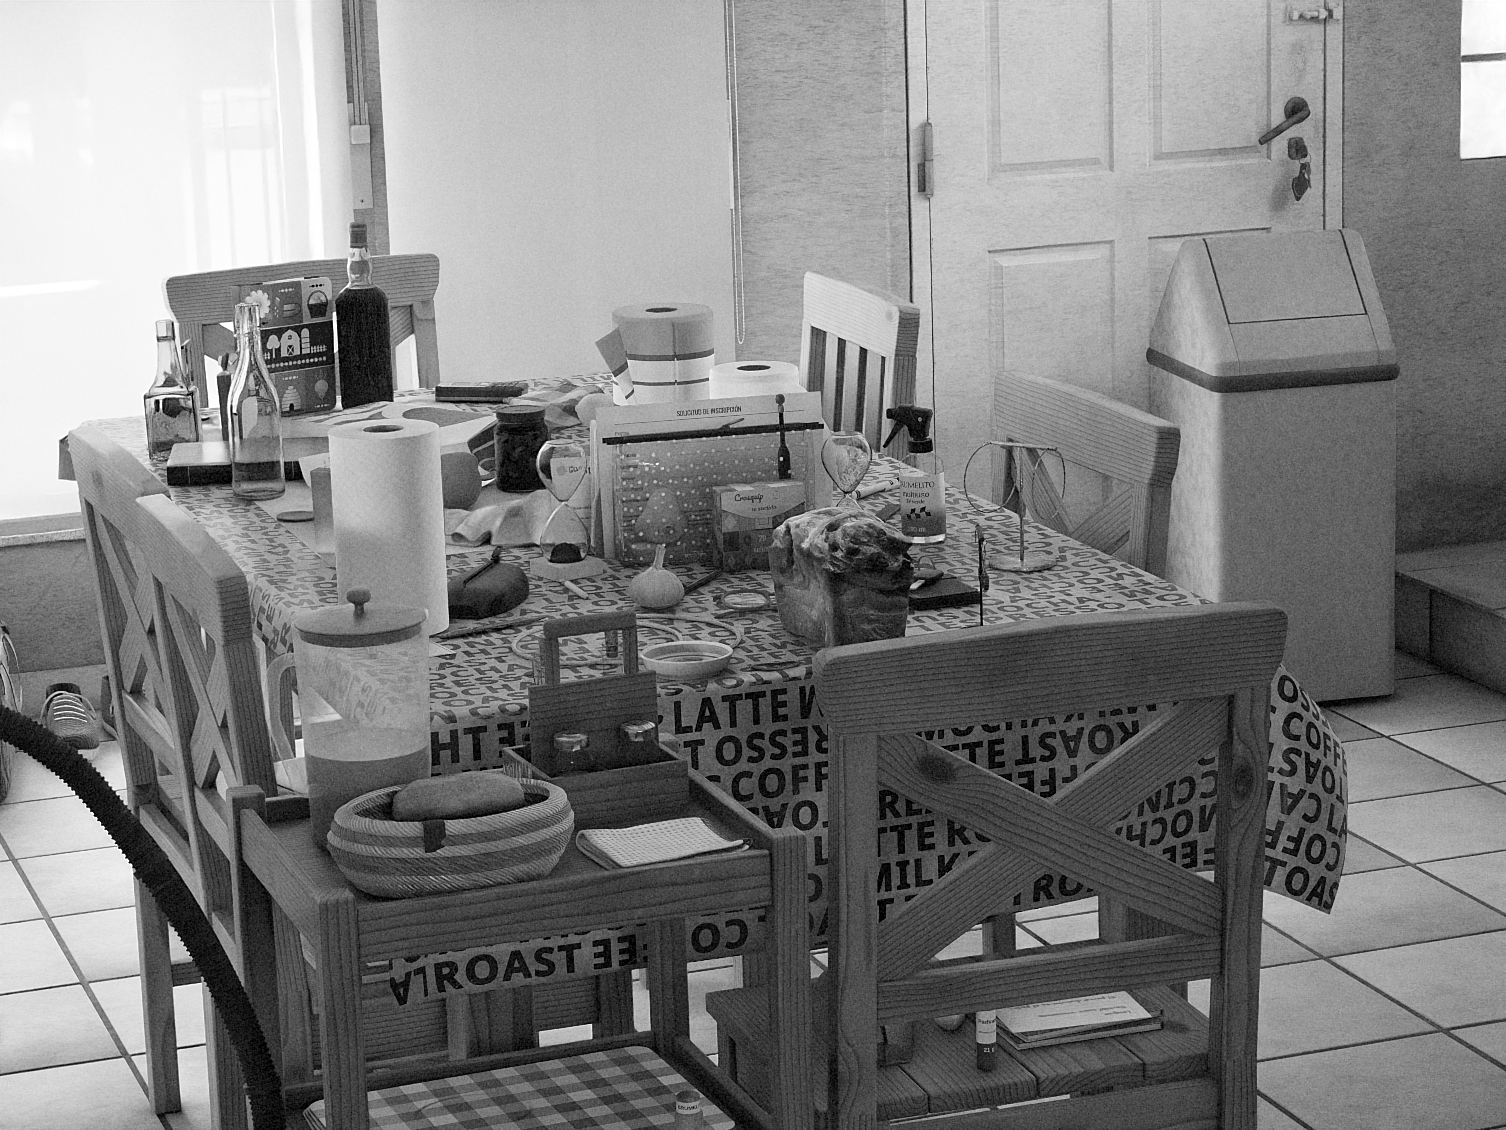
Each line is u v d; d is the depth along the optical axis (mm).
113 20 6655
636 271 6780
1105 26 6753
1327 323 6541
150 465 5169
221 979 3459
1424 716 6580
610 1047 3759
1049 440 4714
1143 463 4470
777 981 3389
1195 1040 3708
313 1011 3932
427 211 6862
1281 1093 4789
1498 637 6708
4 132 6627
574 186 6775
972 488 6838
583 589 4330
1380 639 6649
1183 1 6790
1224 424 6491
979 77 6679
